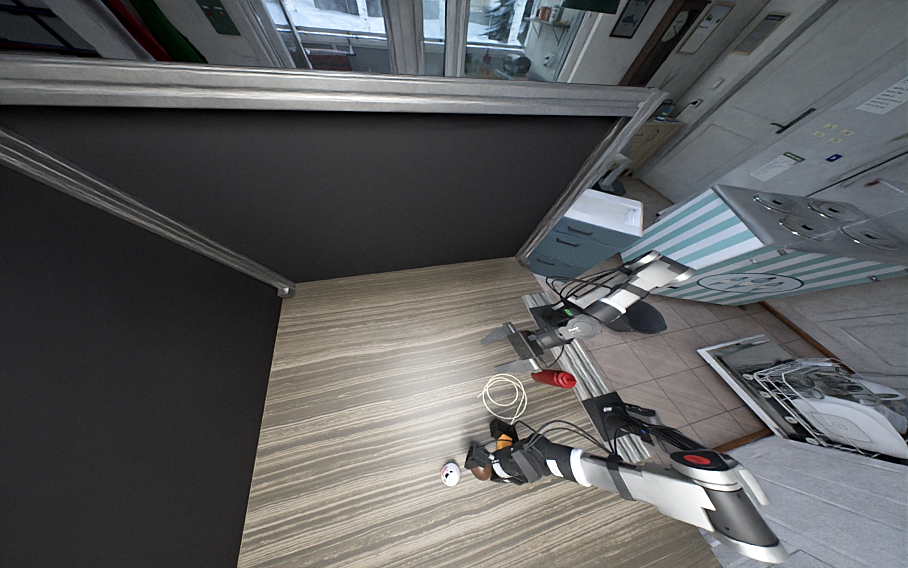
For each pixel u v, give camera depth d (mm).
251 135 325
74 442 277
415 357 683
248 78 246
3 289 256
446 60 1769
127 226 386
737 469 283
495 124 384
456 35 1642
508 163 473
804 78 1745
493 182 518
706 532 725
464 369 673
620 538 485
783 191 1576
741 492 244
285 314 733
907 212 1206
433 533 467
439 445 557
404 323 748
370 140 367
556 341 417
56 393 273
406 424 578
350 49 2564
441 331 742
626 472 302
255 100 265
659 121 2332
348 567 431
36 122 266
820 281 1259
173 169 349
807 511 726
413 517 478
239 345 548
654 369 1452
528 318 799
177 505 358
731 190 1300
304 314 738
